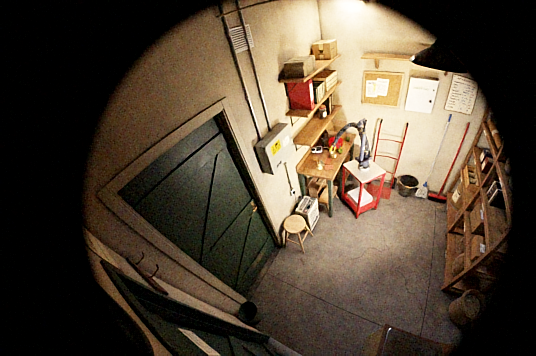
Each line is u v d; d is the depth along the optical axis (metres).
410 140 2.621
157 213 1.149
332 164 2.523
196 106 1.097
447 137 2.324
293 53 1.785
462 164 2.449
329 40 2.012
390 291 2.169
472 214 1.916
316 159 2.646
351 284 2.303
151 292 0.673
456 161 2.481
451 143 2.349
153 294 0.683
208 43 1.015
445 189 2.883
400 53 1.912
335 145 2.415
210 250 1.646
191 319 0.886
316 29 2.017
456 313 1.711
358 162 2.356
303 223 2.467
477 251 1.596
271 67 1.576
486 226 1.474
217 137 1.399
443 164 2.616
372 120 2.684
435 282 2.130
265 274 2.555
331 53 1.987
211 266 1.697
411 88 2.033
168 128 0.987
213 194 1.516
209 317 1.029
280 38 1.552
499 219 1.466
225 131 1.414
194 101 1.074
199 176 1.371
